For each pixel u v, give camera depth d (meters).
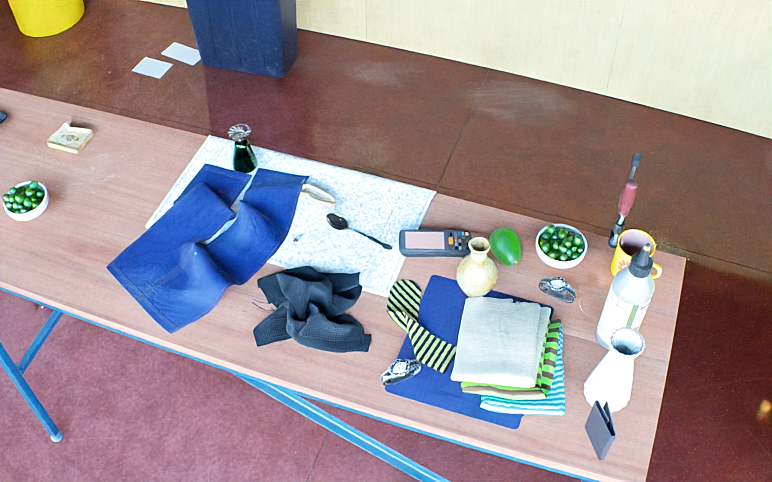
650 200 3.534
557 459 1.633
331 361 1.788
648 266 1.611
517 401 1.702
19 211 2.019
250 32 3.876
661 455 2.765
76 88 4.053
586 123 3.848
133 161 2.185
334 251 1.978
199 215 2.028
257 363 1.785
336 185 2.115
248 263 1.956
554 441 1.660
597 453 1.630
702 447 2.778
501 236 1.923
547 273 1.937
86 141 2.231
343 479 2.731
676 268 1.943
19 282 1.924
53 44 4.307
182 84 4.049
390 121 3.855
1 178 2.153
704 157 3.707
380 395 1.734
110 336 3.097
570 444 1.654
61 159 2.196
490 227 2.028
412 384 1.748
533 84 4.028
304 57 4.171
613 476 1.605
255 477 2.734
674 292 1.897
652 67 3.756
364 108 3.914
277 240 1.984
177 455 2.782
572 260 1.911
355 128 3.825
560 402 1.694
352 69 4.104
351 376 1.764
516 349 1.754
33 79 4.114
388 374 1.724
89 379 2.973
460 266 1.854
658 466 2.738
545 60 3.949
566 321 1.850
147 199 2.095
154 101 3.971
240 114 3.897
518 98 3.960
